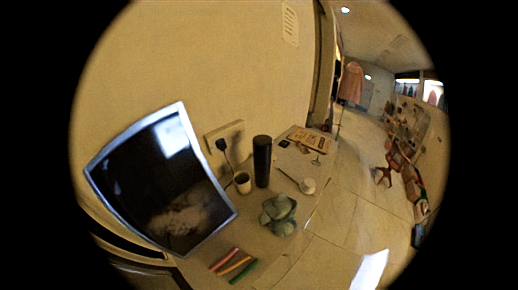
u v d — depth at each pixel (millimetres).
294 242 750
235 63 319
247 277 161
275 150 658
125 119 128
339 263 427
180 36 144
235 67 328
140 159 124
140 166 124
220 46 246
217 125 382
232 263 195
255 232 299
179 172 195
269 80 485
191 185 220
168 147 172
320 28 1252
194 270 148
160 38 106
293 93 718
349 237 630
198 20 143
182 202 200
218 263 185
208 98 312
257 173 398
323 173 498
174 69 189
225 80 326
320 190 421
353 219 788
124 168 93
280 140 743
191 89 256
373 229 557
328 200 1083
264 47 365
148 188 136
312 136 768
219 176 492
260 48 355
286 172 521
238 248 248
